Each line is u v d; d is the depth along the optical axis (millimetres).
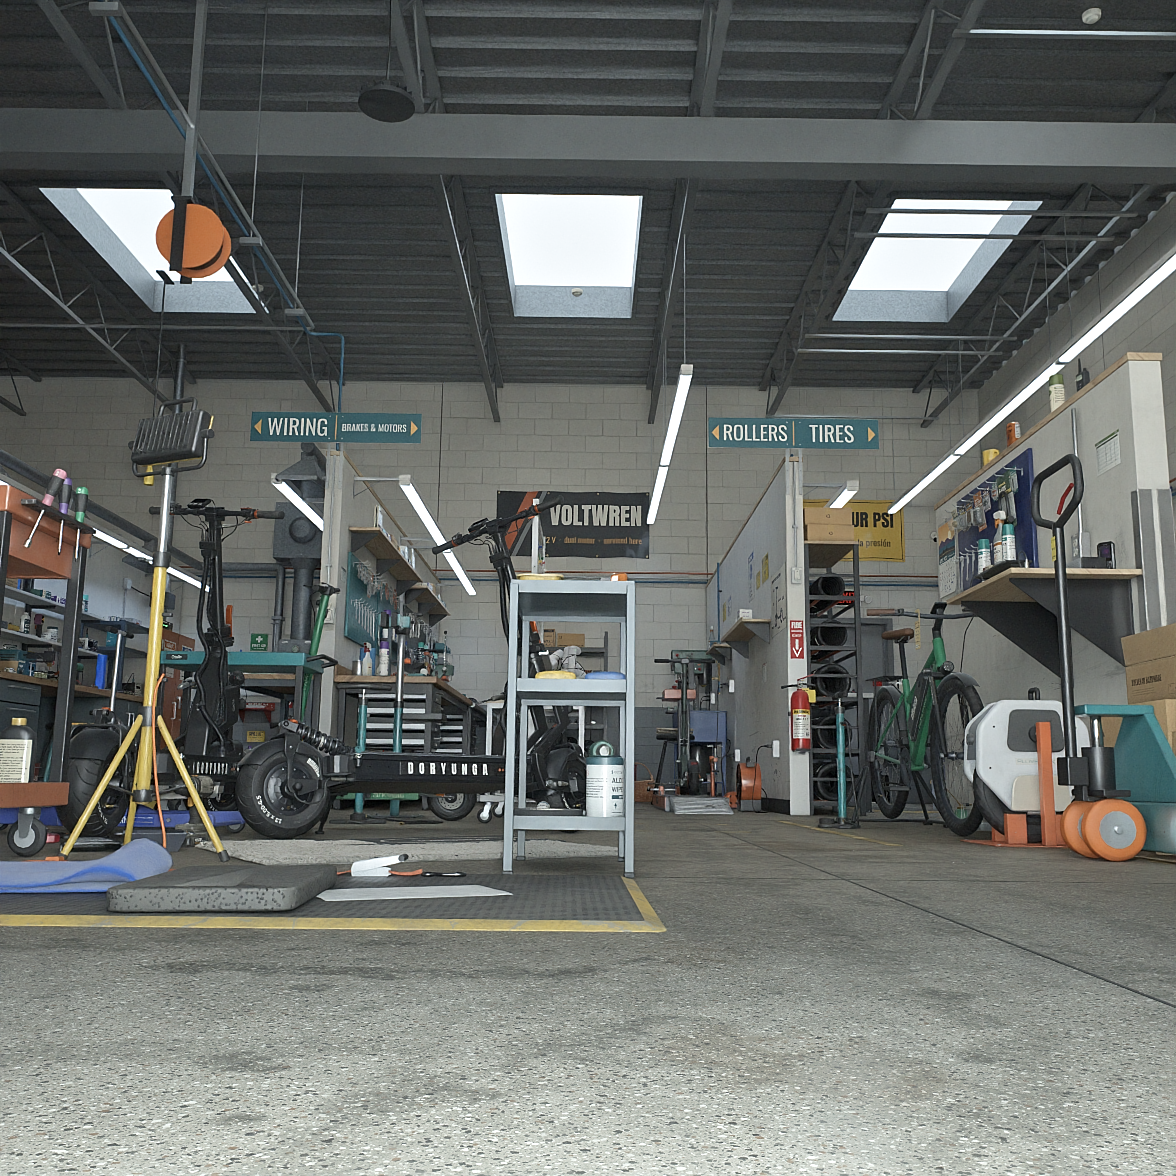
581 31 7027
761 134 6952
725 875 2553
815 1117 713
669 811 7897
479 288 10624
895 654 12789
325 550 7664
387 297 11047
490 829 4741
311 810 3825
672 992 1129
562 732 4614
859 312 11356
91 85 7706
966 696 4553
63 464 13128
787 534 7694
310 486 8439
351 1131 673
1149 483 4096
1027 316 9871
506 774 2486
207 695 4510
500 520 4650
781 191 8975
